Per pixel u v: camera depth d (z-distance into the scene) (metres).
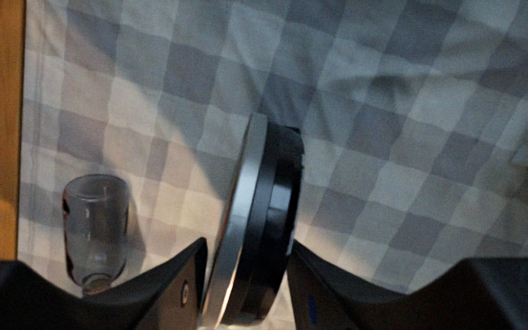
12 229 0.241
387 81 0.195
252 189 0.112
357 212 0.227
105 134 0.212
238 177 0.114
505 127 0.203
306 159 0.214
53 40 0.191
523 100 0.197
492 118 0.201
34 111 0.207
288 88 0.198
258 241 0.112
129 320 0.057
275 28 0.186
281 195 0.117
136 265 0.248
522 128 0.202
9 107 0.208
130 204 0.229
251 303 0.118
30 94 0.203
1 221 0.239
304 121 0.204
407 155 0.211
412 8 0.180
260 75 0.195
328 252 0.240
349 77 0.194
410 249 0.237
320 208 0.226
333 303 0.072
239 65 0.194
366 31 0.185
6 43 0.193
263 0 0.181
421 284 0.249
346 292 0.070
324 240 0.236
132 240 0.240
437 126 0.204
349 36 0.186
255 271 0.113
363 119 0.203
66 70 0.197
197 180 0.221
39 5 0.185
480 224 0.228
